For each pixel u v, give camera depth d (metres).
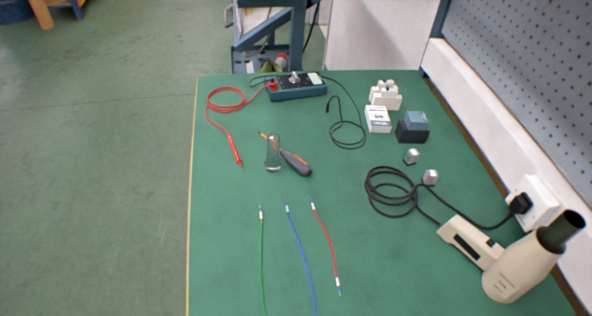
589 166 0.563
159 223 1.597
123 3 3.332
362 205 0.747
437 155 0.870
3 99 2.163
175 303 1.344
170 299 1.354
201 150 0.828
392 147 0.878
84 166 1.800
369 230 0.705
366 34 1.645
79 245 1.477
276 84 0.974
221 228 0.685
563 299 0.612
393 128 0.930
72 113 2.098
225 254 0.647
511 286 0.552
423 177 0.815
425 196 0.775
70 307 1.282
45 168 1.769
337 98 1.005
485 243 0.616
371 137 0.899
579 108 0.573
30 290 1.310
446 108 1.019
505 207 0.766
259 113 0.935
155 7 3.269
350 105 0.986
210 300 0.583
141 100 2.221
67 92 2.249
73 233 1.515
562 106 0.609
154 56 2.610
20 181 1.694
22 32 2.842
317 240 0.682
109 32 2.876
